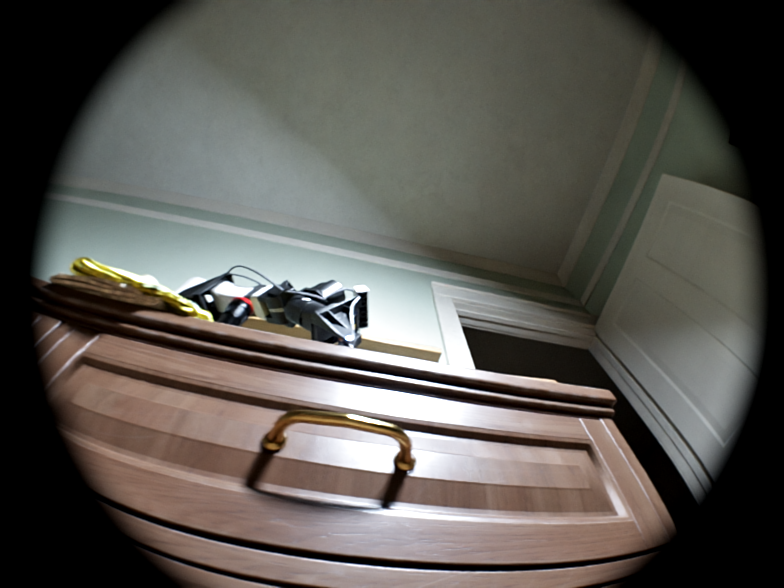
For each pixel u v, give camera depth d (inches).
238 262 60.27
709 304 43.04
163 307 14.13
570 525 9.87
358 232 86.13
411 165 79.24
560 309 73.41
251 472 9.54
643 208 66.99
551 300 80.38
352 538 8.36
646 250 57.51
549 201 83.56
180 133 74.15
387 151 77.67
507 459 12.04
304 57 67.78
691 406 43.37
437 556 8.37
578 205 84.03
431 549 8.52
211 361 12.83
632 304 59.69
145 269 50.51
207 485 8.57
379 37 66.29
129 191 78.44
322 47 66.95
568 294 87.45
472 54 67.98
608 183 79.21
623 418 123.86
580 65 68.45
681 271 49.26
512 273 90.31
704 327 43.45
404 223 85.95
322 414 9.86
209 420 10.51
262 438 10.35
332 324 21.14
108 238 56.27
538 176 80.60
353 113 73.62
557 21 64.19
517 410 14.77
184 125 73.34
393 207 83.96
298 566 7.44
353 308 22.57
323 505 9.02
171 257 55.95
